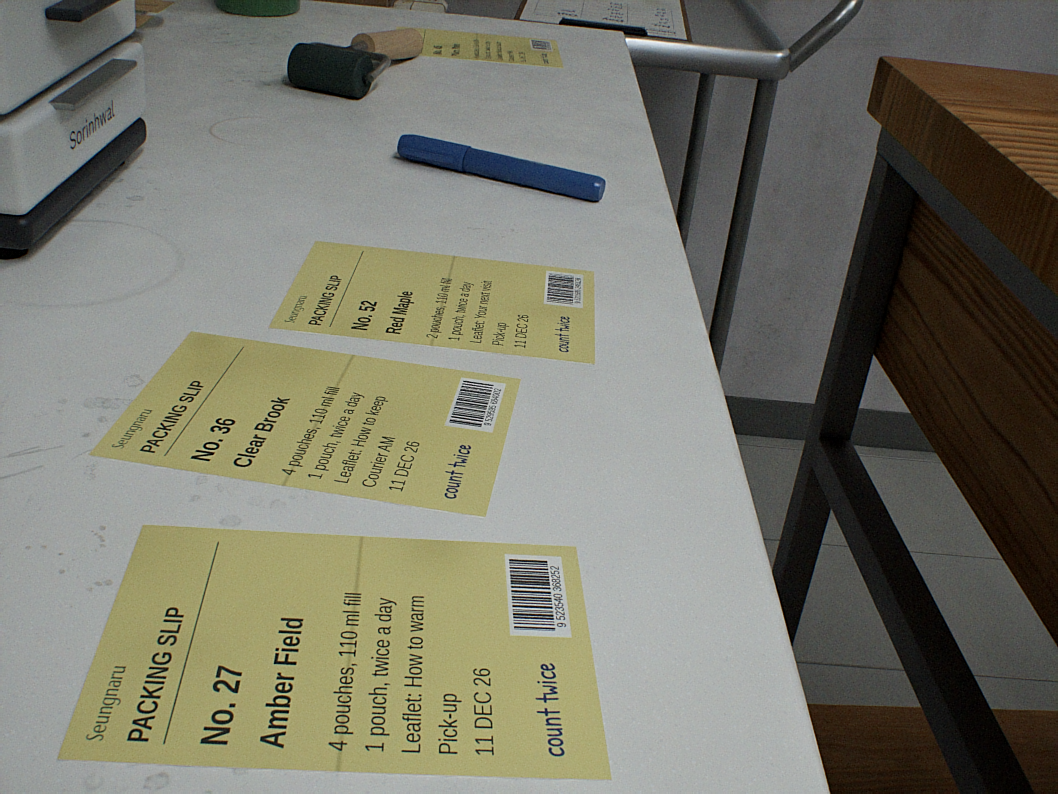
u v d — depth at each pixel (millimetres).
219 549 387
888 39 1879
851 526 709
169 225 619
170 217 629
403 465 441
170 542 387
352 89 842
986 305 604
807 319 2129
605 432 478
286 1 1062
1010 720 936
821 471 769
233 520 402
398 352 520
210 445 440
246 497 414
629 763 323
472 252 626
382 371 503
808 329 2139
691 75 1916
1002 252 539
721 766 325
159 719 319
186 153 720
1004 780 524
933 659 594
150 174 683
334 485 425
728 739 335
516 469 447
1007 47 1880
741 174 1442
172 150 722
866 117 1944
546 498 432
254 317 536
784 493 2081
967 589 1883
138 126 685
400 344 527
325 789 305
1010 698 1663
